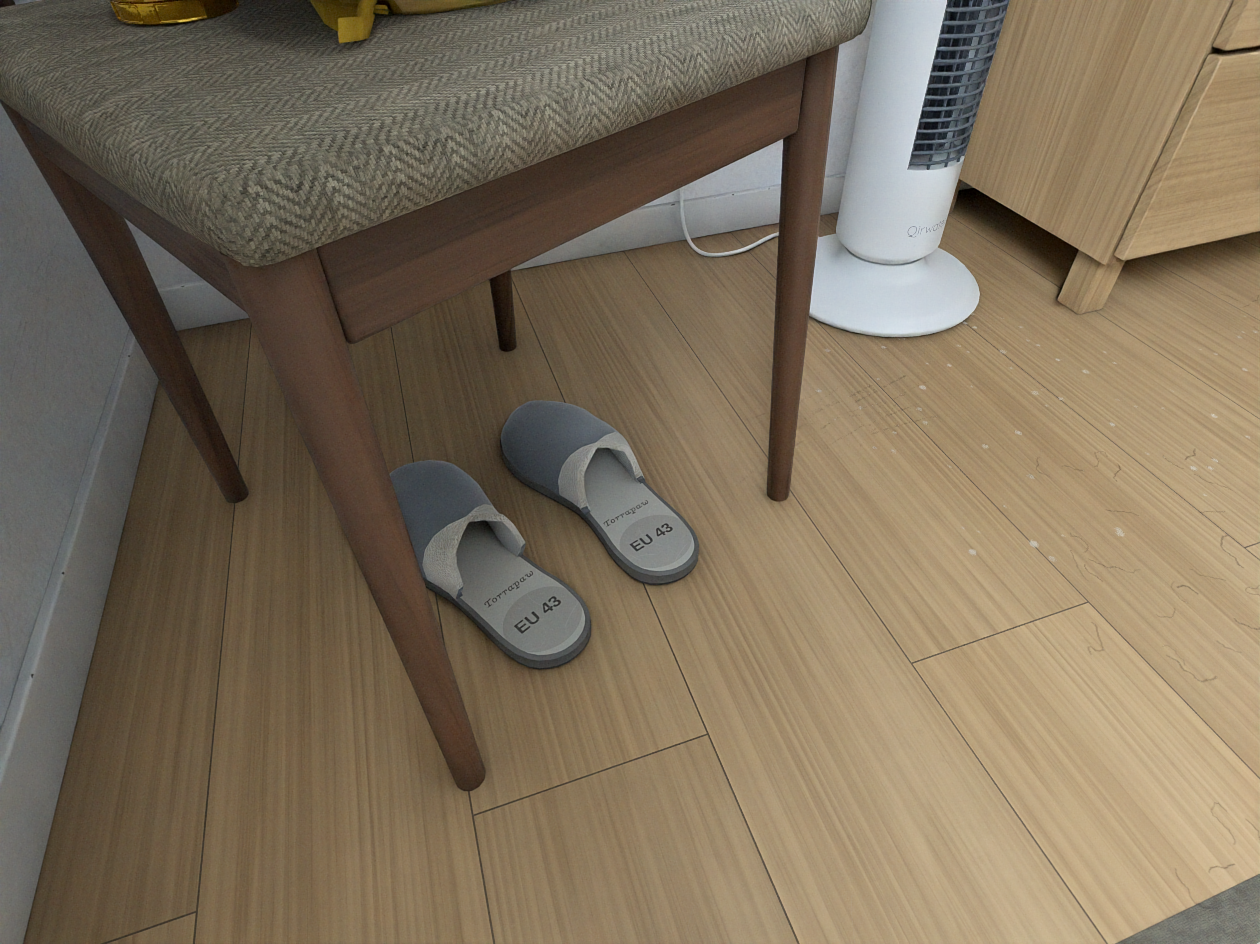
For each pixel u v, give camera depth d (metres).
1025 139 0.998
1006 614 0.653
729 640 0.638
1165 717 0.579
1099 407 0.862
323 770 0.561
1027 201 1.019
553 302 1.059
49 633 0.586
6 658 0.547
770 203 1.202
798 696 0.598
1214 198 0.884
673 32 0.355
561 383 0.916
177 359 0.633
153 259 0.961
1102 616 0.649
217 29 0.364
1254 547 0.703
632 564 0.679
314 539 0.733
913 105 0.839
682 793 0.543
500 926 0.482
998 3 0.781
